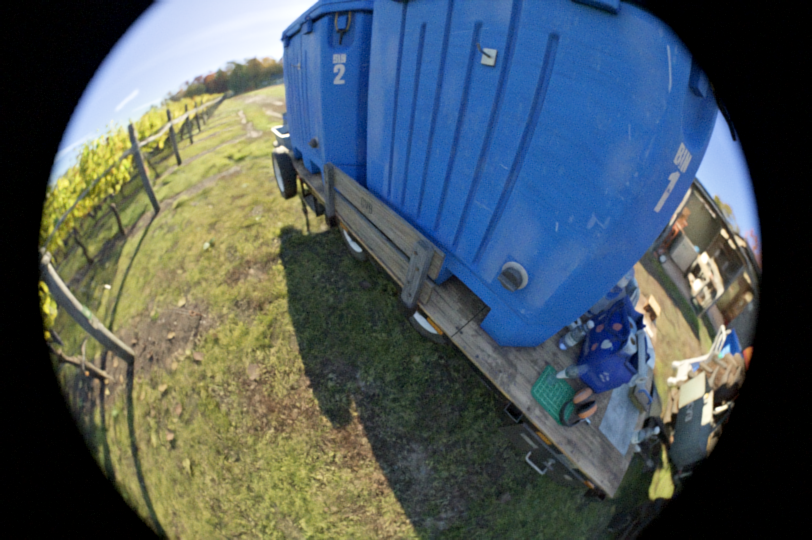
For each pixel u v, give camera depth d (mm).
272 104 9107
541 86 293
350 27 618
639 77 112
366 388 1151
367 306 1514
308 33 679
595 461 410
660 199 219
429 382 1211
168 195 2365
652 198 227
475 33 306
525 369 728
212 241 1741
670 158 153
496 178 501
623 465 338
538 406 622
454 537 529
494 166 489
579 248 394
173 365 923
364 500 697
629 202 258
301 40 769
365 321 1440
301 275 1635
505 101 371
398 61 517
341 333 1365
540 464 613
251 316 1340
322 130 1054
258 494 584
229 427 811
